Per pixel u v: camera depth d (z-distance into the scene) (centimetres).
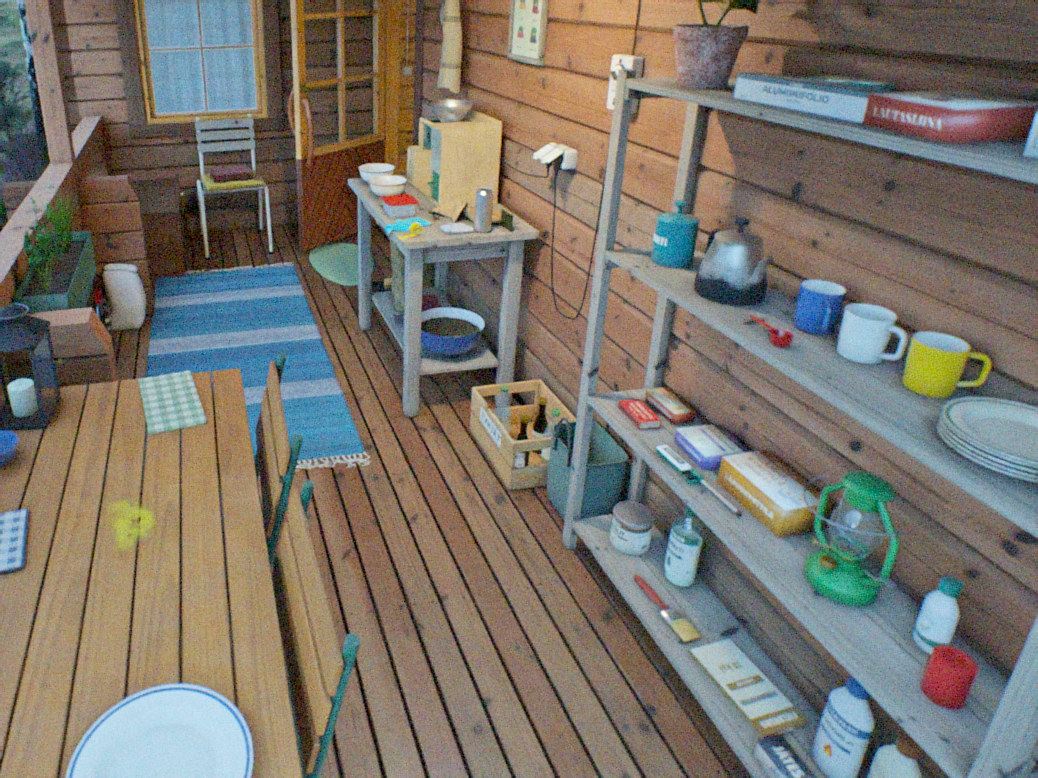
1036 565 123.1
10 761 104.7
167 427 181.7
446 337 309.1
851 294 154.2
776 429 178.3
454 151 311.8
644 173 222.3
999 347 125.9
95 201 390.0
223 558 140.6
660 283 180.1
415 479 280.2
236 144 522.3
